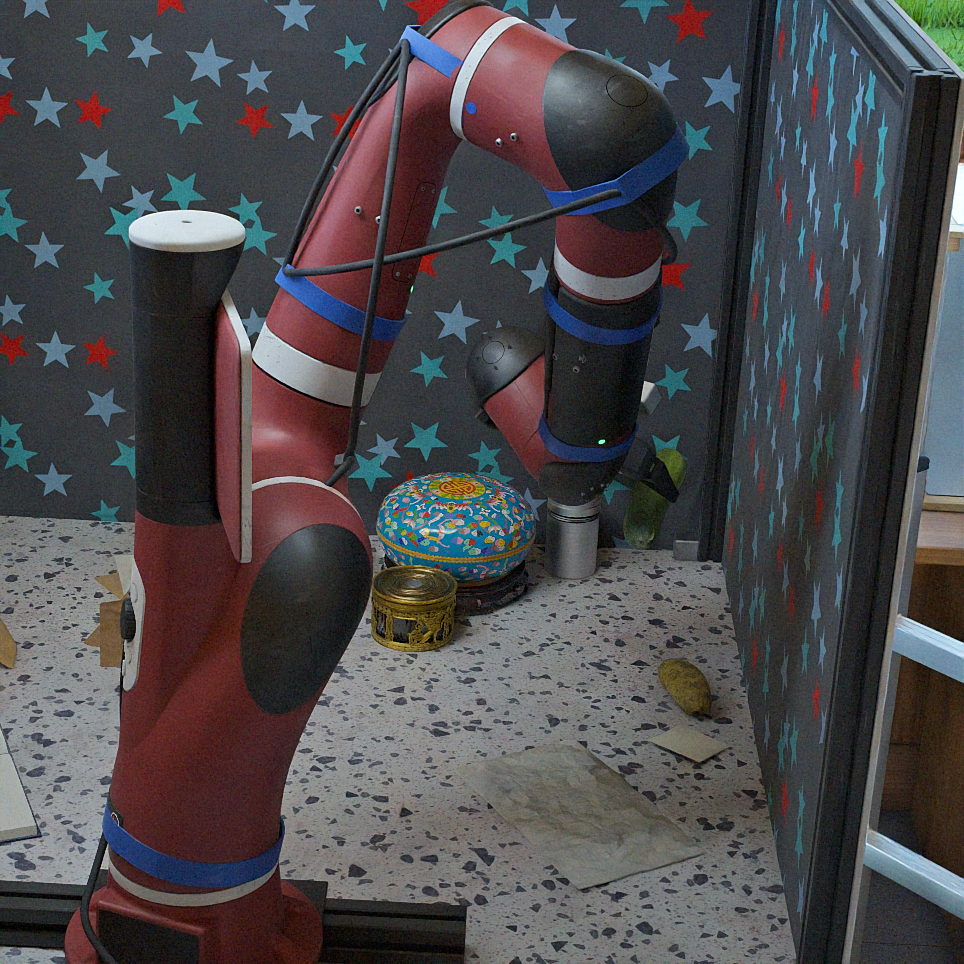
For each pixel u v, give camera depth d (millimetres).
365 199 1628
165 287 1424
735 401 2455
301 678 1523
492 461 2526
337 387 1672
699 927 1812
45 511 2569
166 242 1411
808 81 1989
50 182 2407
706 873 1892
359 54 2339
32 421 2523
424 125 1612
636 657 2291
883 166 1554
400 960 1734
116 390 2505
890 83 1378
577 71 1550
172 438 1467
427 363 2479
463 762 2059
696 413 2494
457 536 2328
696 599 2438
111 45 2343
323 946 1733
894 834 3352
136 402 1480
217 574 1514
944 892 2300
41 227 2428
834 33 1837
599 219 1581
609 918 1818
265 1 2319
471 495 2379
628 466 2089
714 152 2370
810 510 1831
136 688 1549
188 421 1462
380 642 2290
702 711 2155
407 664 2250
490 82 1570
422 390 2493
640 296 1662
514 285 2439
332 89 2355
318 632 1519
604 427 1781
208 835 1559
